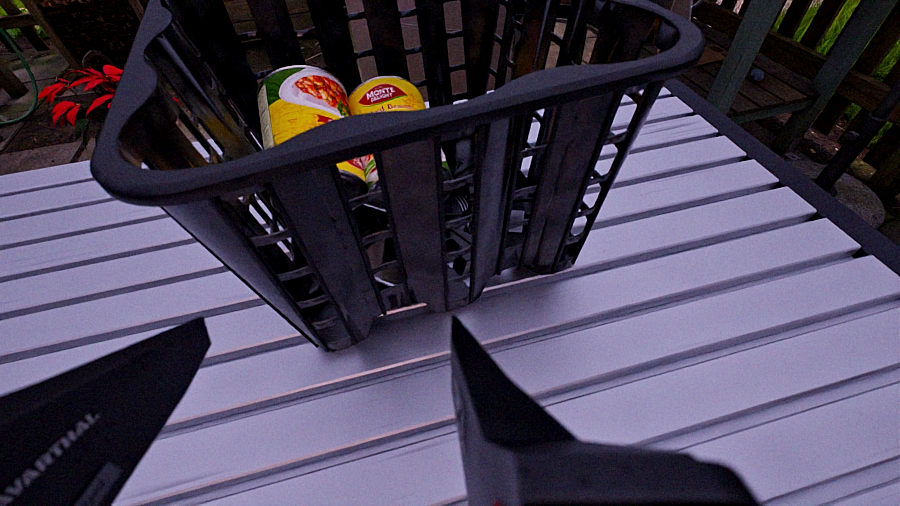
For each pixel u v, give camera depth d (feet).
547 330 0.990
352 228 0.680
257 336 0.997
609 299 1.019
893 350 0.897
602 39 0.818
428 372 0.915
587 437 0.809
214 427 0.857
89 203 1.386
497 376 0.290
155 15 0.821
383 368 0.929
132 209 1.335
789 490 0.734
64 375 0.294
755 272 1.052
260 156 0.480
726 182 1.283
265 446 0.827
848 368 0.875
